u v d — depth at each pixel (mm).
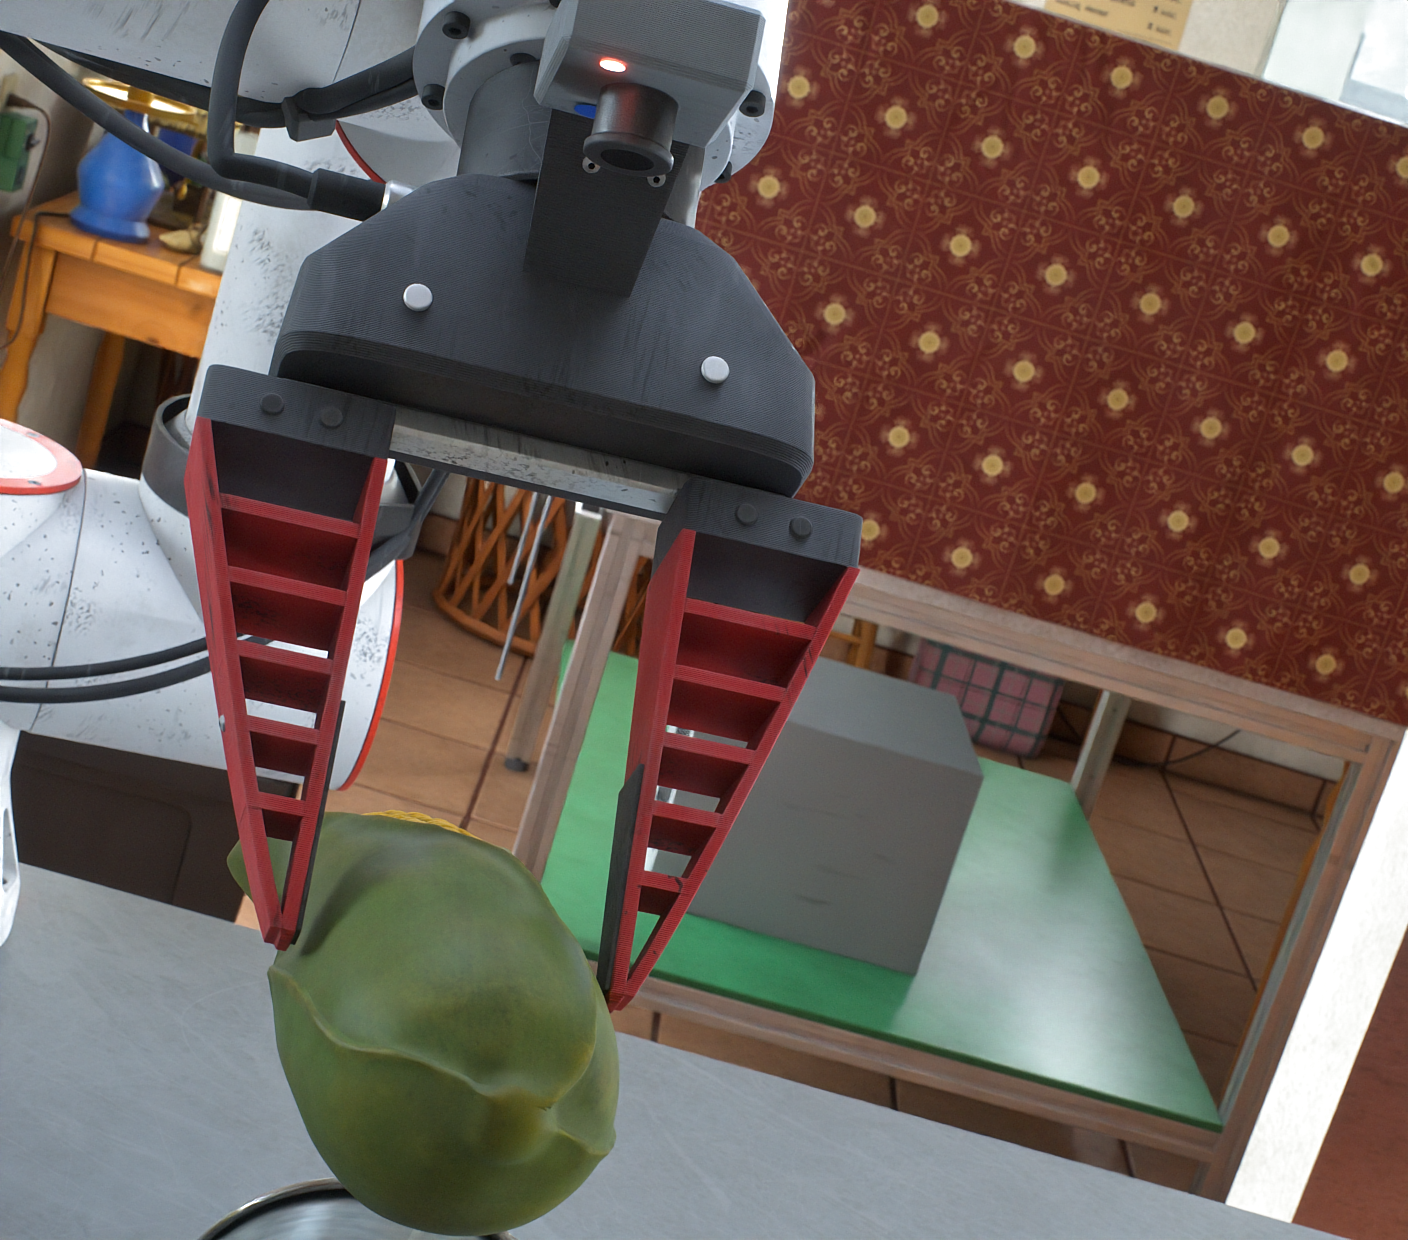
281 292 1072
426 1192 446
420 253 519
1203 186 2890
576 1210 1089
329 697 491
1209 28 5206
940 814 3313
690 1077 1244
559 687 4083
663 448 528
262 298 1076
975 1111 3615
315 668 492
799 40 2840
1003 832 4060
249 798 482
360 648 1128
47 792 2773
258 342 1081
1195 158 2881
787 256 2900
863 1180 1196
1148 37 5211
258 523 501
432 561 5433
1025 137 2873
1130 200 2889
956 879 3782
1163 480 2975
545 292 523
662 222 538
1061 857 4028
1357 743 3090
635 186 515
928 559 2997
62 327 4571
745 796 506
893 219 2893
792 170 2876
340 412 508
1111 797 5284
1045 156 2878
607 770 3776
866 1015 3200
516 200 529
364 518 503
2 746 1128
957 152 2875
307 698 505
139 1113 1057
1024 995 3424
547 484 535
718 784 520
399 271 516
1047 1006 3411
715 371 525
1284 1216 1983
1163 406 2954
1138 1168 3598
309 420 506
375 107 641
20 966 1147
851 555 527
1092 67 2853
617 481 531
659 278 531
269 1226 766
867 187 2883
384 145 700
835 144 2869
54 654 1095
